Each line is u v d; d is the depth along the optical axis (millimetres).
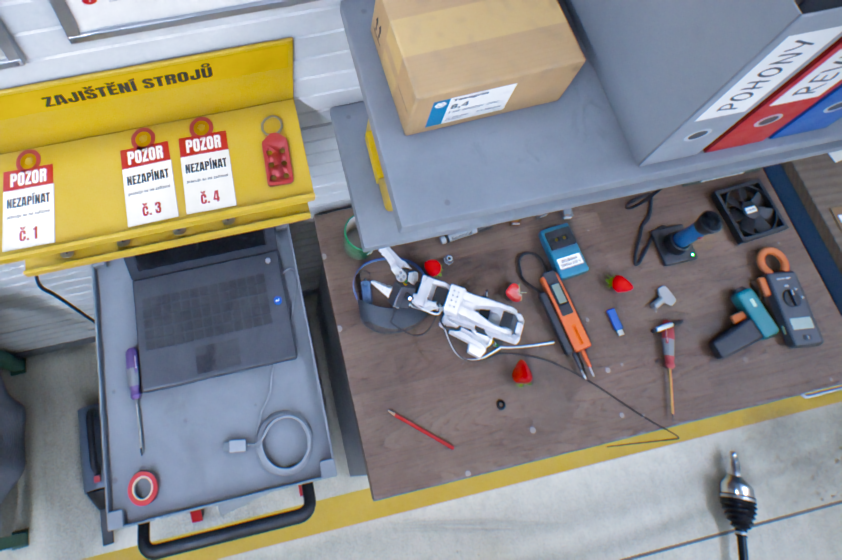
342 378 1901
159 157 1123
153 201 1089
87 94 1028
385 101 895
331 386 2339
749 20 635
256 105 1168
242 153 1127
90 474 2130
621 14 834
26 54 926
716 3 673
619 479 2216
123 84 1025
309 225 1808
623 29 835
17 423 1630
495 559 2118
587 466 2232
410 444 1479
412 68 803
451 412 1507
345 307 1608
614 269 1648
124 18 897
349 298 1617
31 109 1031
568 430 1491
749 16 634
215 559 2117
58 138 1123
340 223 1698
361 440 1484
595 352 1564
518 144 868
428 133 874
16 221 1074
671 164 856
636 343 1572
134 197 1092
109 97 1048
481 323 1404
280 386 1484
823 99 782
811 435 2274
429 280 1476
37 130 1088
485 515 2170
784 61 655
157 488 1385
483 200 834
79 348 2394
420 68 803
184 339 1503
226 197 1092
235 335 1507
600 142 869
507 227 1694
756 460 2241
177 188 1100
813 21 590
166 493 1394
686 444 2261
